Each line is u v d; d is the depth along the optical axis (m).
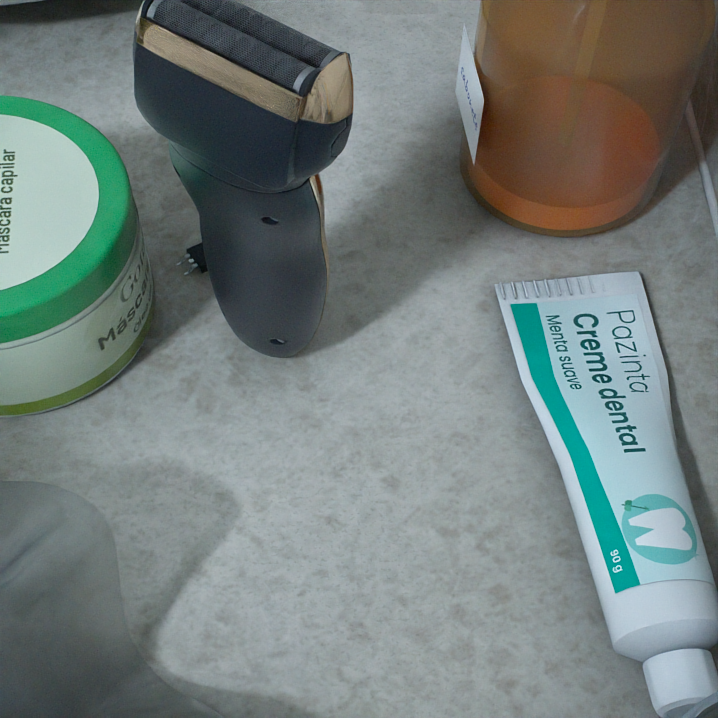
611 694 0.402
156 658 0.405
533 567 0.422
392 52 0.533
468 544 0.426
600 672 0.405
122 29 0.537
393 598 0.416
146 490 0.433
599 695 0.402
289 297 0.407
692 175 0.504
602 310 0.467
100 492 0.433
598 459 0.420
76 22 0.539
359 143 0.509
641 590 0.390
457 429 0.447
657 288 0.477
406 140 0.510
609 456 0.419
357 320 0.468
